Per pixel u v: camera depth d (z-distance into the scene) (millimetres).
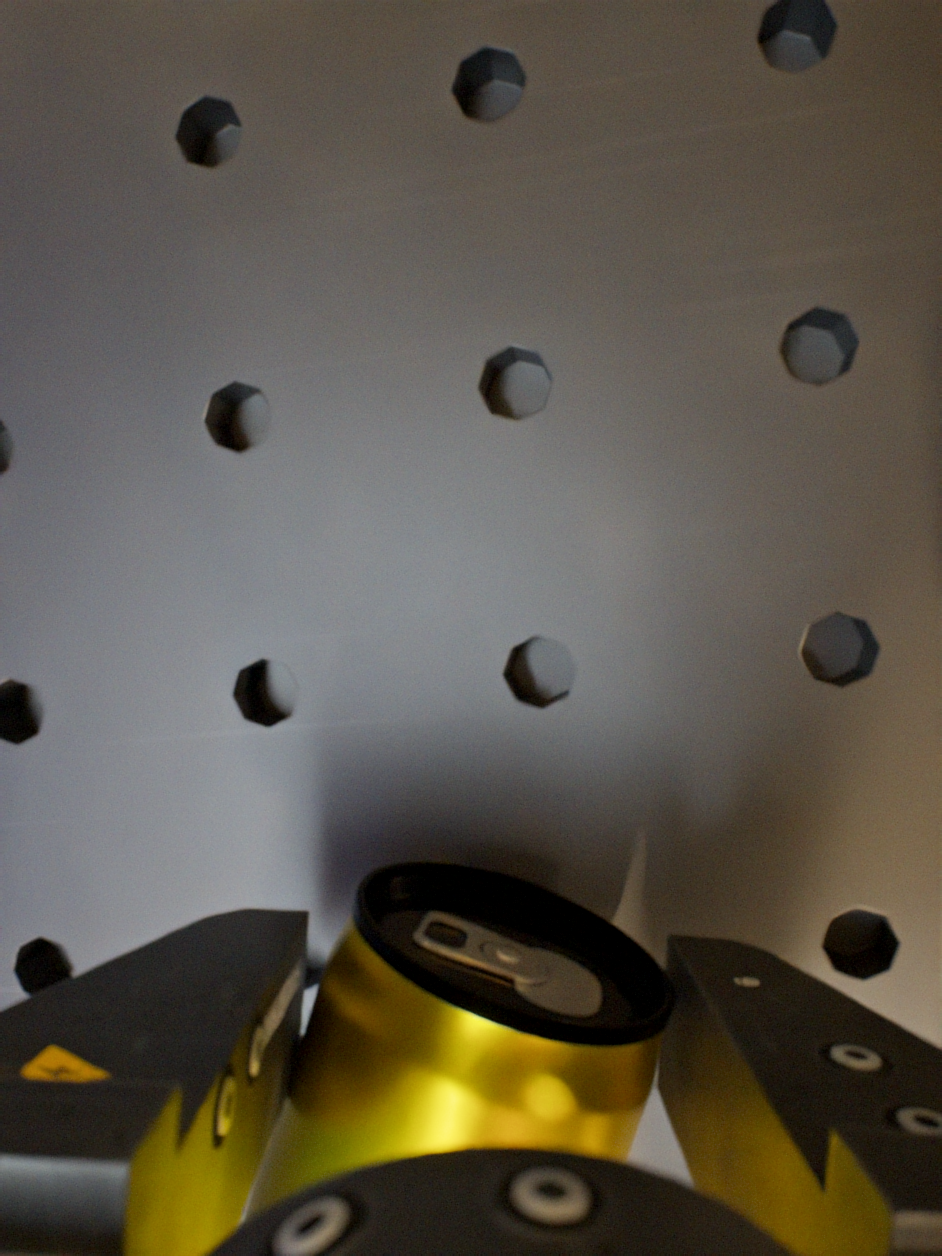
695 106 165
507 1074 127
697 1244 56
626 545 171
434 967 142
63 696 189
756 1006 131
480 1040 128
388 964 134
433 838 180
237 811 185
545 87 168
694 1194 62
